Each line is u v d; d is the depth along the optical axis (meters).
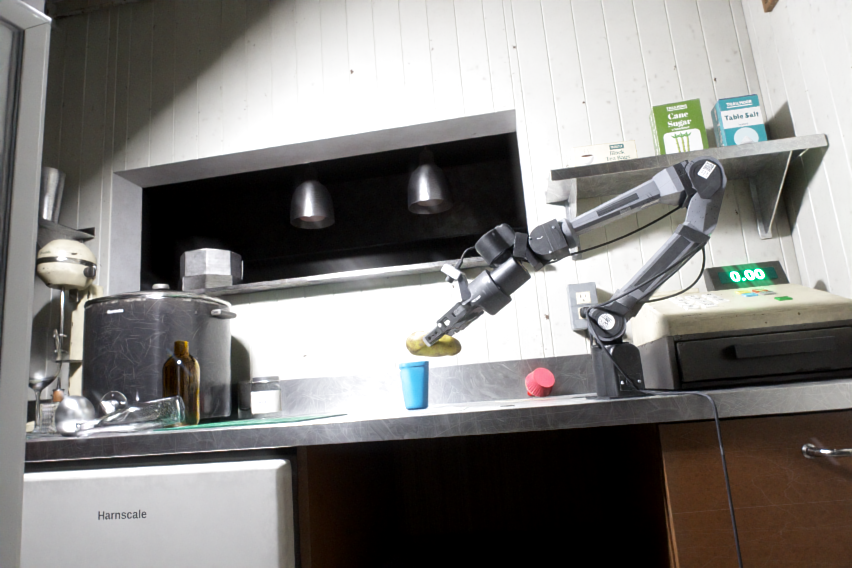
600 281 1.478
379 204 3.989
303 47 1.766
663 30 1.569
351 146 1.765
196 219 4.230
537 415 0.832
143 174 1.846
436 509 1.436
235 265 2.059
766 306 1.037
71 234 1.728
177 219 5.234
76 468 0.997
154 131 1.809
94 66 1.901
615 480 1.280
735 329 1.010
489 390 1.463
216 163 1.809
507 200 3.830
